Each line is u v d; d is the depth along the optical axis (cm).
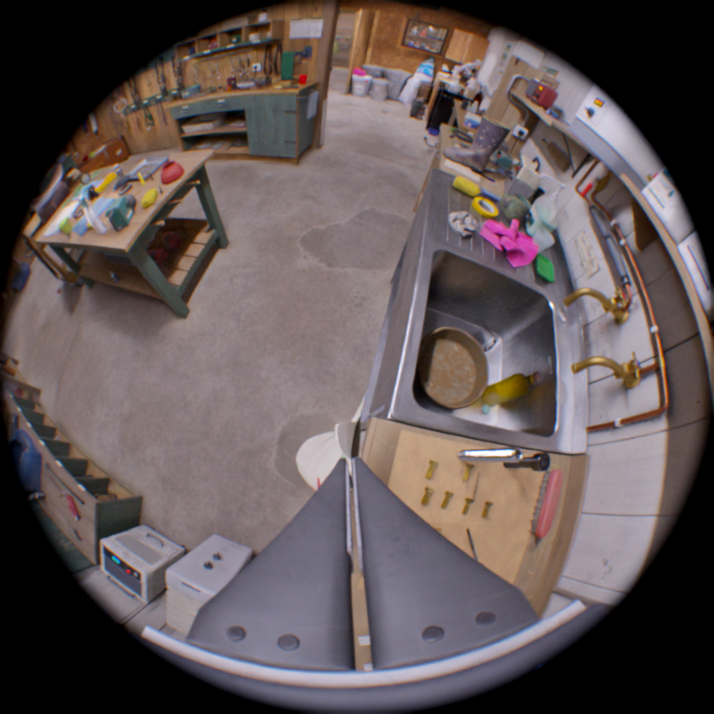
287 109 149.8
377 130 262.6
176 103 125.8
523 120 96.6
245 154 203.4
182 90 124.2
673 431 24.7
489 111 101.8
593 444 51.9
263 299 159.6
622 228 47.3
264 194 192.7
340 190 203.7
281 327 155.1
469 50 184.3
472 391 93.3
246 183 196.5
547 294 76.8
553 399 65.7
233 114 183.8
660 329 34.1
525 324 89.9
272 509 121.0
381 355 136.1
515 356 92.6
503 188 101.2
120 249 72.7
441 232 78.1
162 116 166.0
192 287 155.9
